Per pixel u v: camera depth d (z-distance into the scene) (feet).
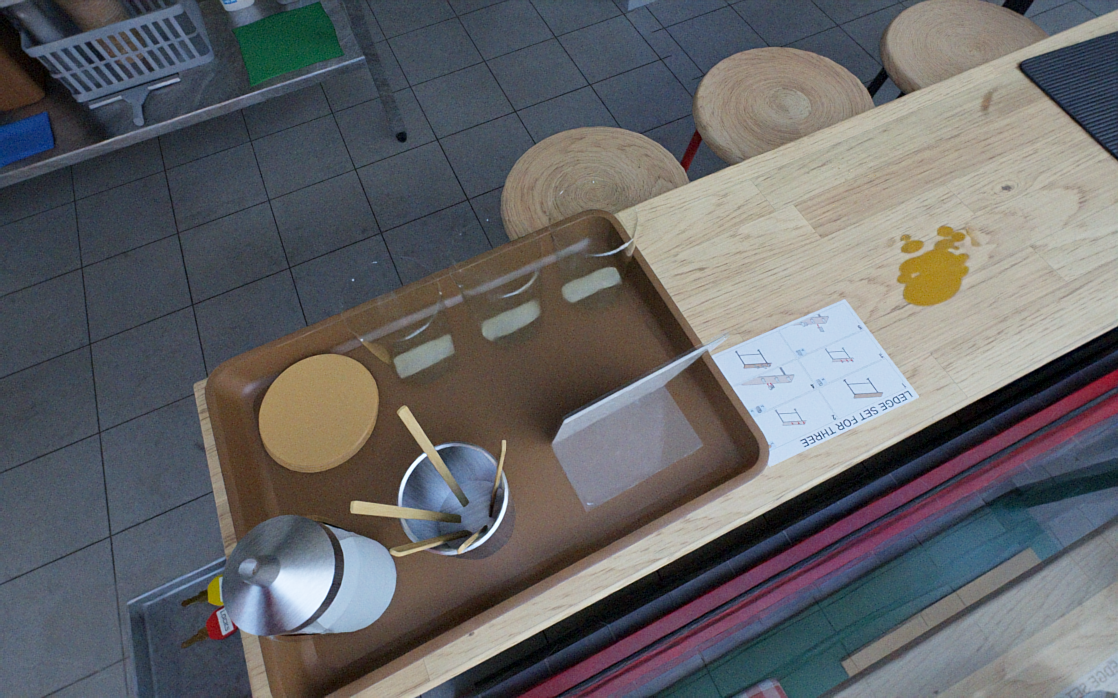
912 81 3.249
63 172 6.445
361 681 1.157
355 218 6.031
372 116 6.692
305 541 0.990
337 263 5.783
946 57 3.320
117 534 4.662
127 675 4.210
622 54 7.039
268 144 6.543
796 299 1.630
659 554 1.339
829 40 7.040
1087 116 1.890
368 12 7.547
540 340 1.587
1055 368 5.057
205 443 1.494
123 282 5.758
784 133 3.095
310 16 5.728
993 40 3.372
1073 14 7.119
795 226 1.743
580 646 2.618
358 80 6.972
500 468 1.057
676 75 6.846
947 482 2.679
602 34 7.215
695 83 6.776
